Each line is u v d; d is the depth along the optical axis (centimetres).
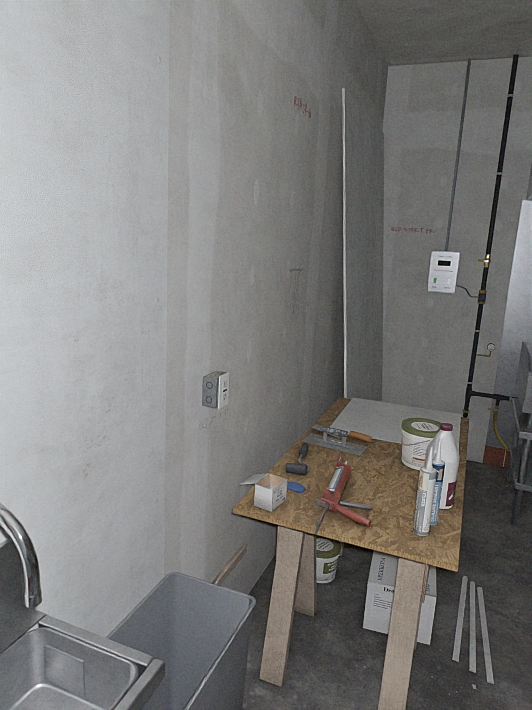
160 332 145.9
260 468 237.3
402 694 178.3
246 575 238.2
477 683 200.7
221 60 158.4
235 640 136.8
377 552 242.5
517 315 379.0
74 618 126.9
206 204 161.1
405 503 184.9
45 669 104.5
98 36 109.6
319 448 229.7
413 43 335.7
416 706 189.3
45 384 108.3
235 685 143.4
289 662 205.9
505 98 357.6
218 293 176.3
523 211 365.6
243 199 185.0
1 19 88.3
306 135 237.3
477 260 382.6
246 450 218.5
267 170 201.3
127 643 138.8
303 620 229.0
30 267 100.8
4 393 98.9
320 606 238.3
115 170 119.9
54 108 101.2
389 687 179.9
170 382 154.9
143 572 153.9
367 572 264.7
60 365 111.6
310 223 259.1
